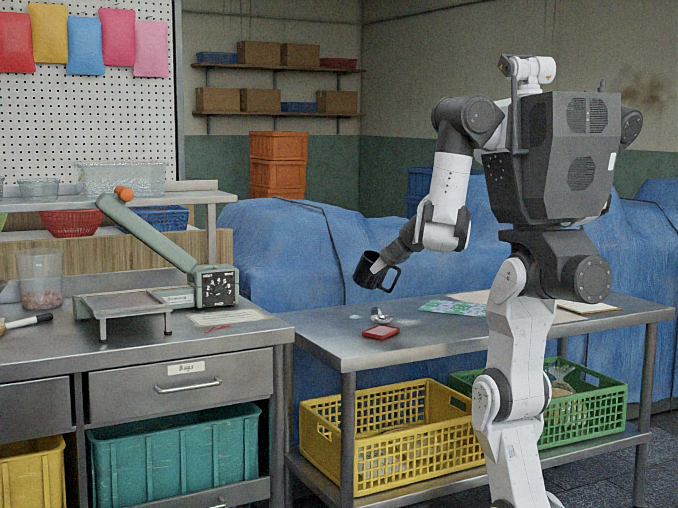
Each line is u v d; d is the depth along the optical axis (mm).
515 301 2025
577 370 2812
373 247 2751
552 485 2887
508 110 1813
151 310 1757
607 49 5242
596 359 3292
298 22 7779
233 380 1805
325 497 2179
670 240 3407
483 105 1754
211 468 1870
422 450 2241
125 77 3170
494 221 3200
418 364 2842
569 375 2852
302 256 2610
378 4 7791
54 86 3049
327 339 2139
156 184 2191
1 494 1646
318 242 2661
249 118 7695
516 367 1998
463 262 2884
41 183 3083
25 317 1911
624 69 5128
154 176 3290
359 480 2245
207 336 1765
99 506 1767
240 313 1969
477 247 2998
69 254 2179
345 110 7879
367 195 8249
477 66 6477
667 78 4838
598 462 3084
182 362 1739
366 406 2756
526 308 2010
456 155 1802
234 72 7550
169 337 1754
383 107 7846
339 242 2695
